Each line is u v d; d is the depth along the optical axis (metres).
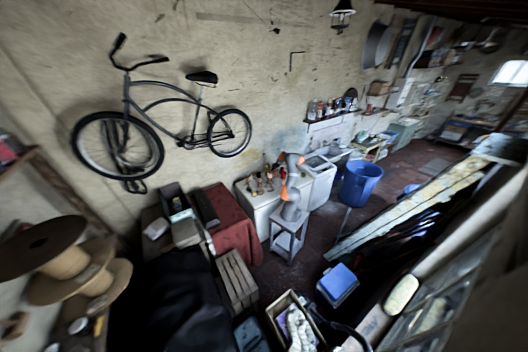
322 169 2.780
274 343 1.743
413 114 5.193
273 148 2.812
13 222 0.949
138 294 1.142
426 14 3.282
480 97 4.691
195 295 1.143
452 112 4.884
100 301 1.013
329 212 3.195
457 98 5.048
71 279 0.898
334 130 3.494
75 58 1.251
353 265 2.371
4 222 0.911
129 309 1.691
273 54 2.039
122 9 1.258
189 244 1.622
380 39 2.630
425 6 2.074
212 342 1.002
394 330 1.056
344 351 1.005
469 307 0.276
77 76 1.298
